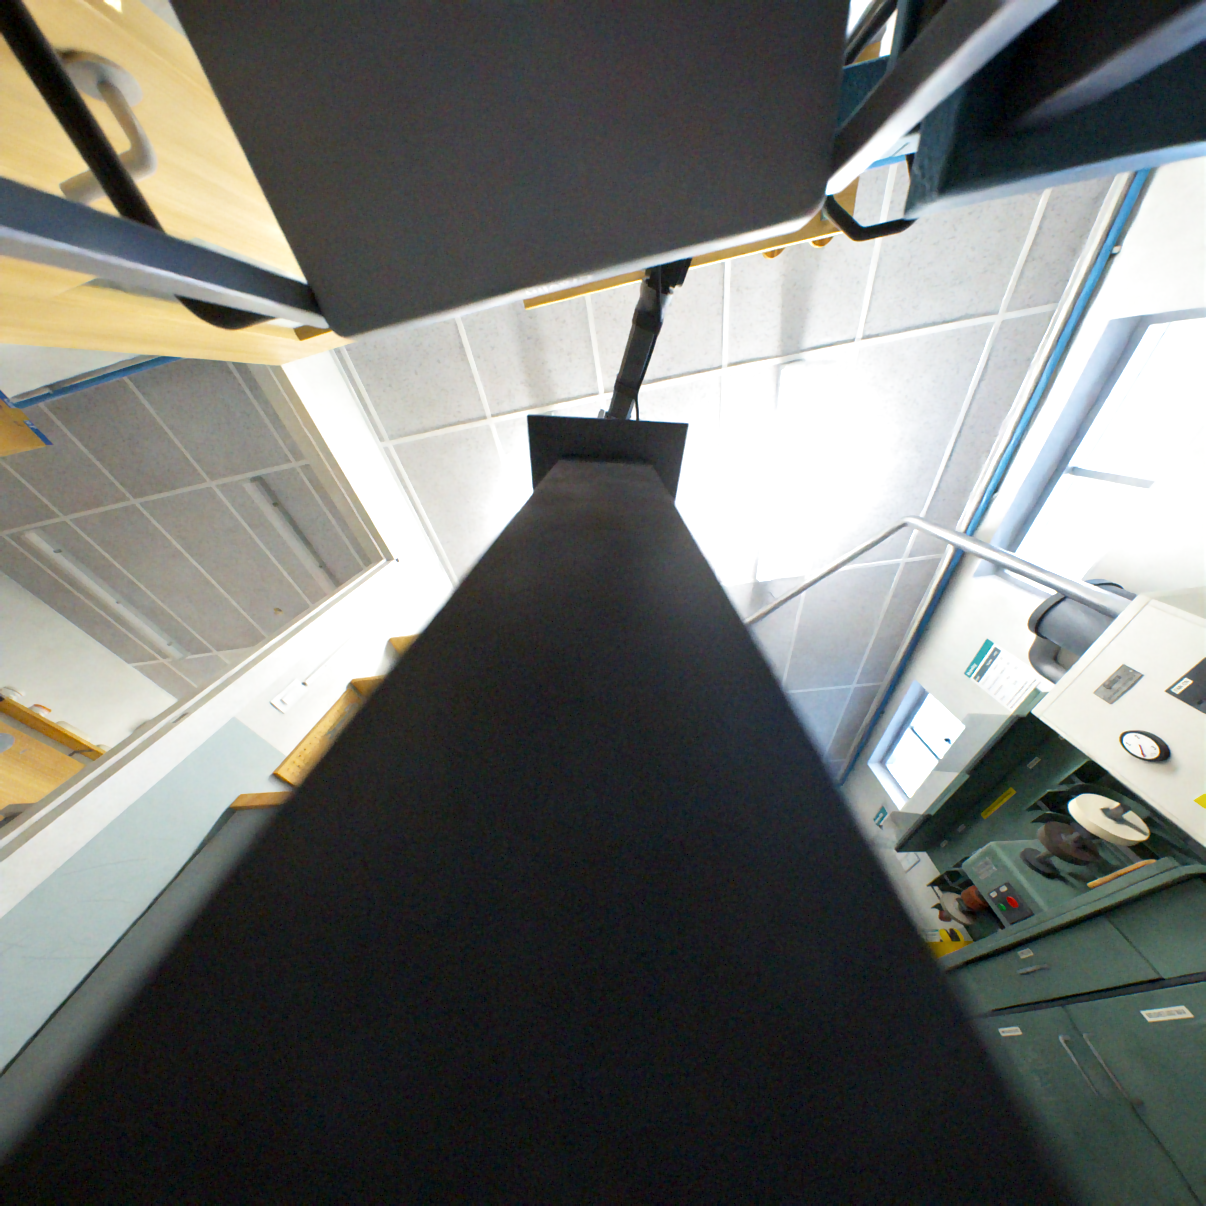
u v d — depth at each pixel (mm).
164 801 838
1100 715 1028
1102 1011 1107
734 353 1486
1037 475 1561
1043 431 1475
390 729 62
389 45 207
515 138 229
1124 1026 1051
